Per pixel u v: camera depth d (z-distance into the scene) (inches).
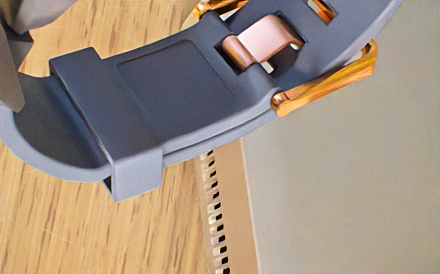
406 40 11.33
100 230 11.60
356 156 10.78
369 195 10.72
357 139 10.83
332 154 10.69
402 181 10.89
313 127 10.69
